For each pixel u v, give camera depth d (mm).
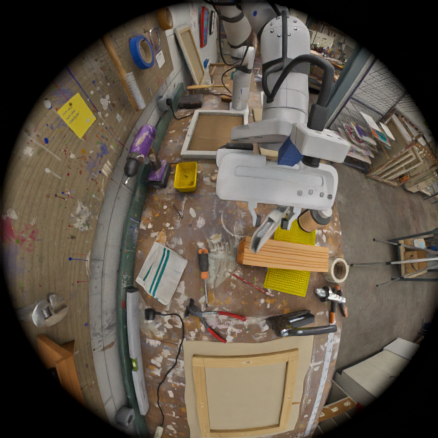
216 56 1921
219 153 200
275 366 374
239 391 345
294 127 88
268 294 438
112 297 351
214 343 398
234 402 329
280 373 365
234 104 614
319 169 166
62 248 178
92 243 262
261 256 326
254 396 337
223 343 399
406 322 1058
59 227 172
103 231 332
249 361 367
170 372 361
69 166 178
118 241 402
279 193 200
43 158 119
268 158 577
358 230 1428
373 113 1084
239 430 274
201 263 438
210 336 406
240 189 206
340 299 389
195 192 530
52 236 156
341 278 414
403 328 1037
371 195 1575
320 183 184
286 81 118
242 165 191
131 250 440
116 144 303
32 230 116
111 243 367
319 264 322
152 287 434
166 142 597
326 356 374
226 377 362
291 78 114
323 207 196
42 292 123
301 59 62
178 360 377
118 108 267
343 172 1643
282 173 189
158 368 363
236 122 624
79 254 221
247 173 197
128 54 205
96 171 255
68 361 90
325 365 363
